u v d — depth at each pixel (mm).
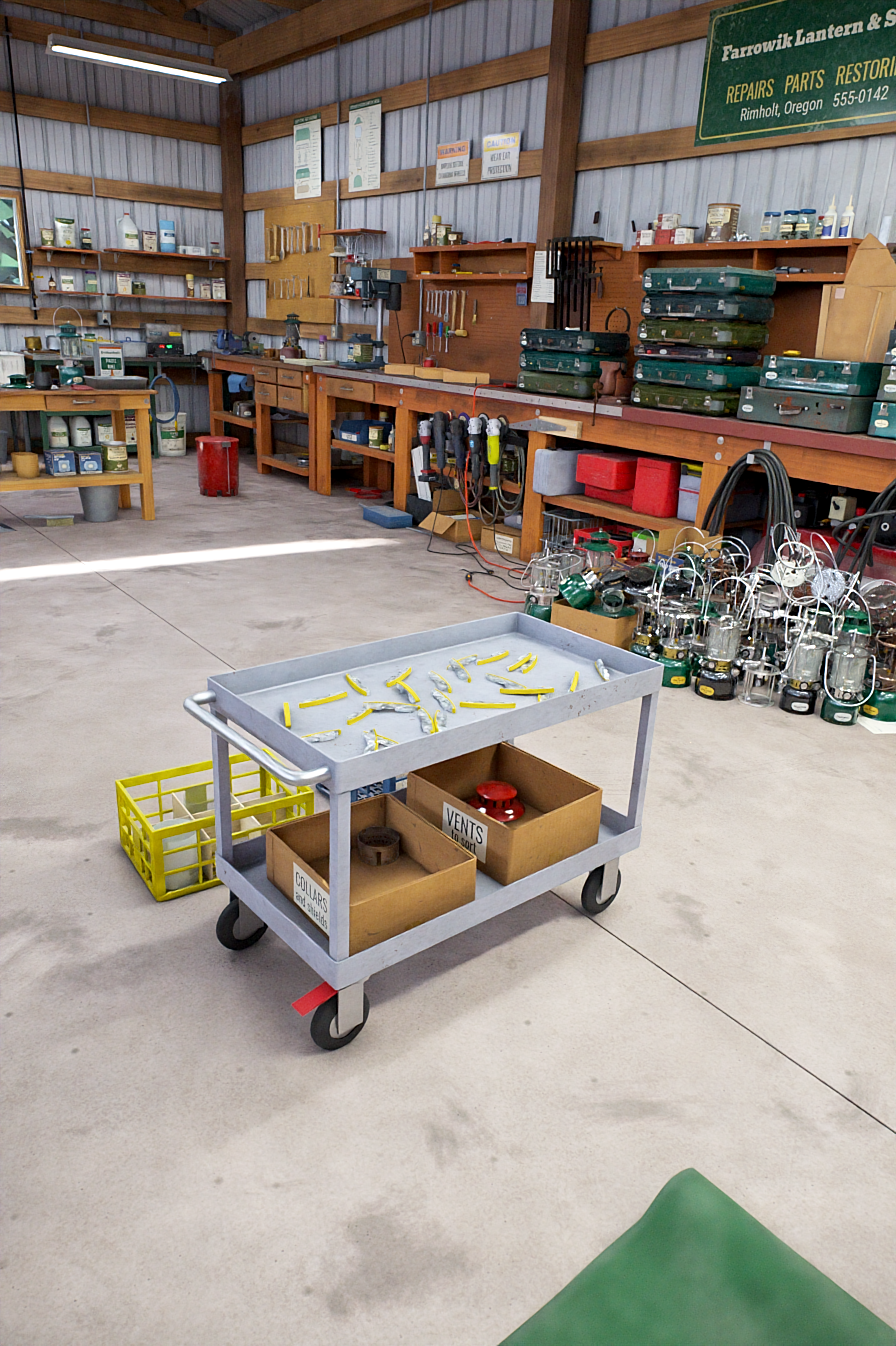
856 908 2297
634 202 5221
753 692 3648
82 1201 1450
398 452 6281
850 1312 1299
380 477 7490
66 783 2700
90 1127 1580
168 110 8208
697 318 4296
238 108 8380
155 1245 1388
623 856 2471
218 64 8210
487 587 4901
